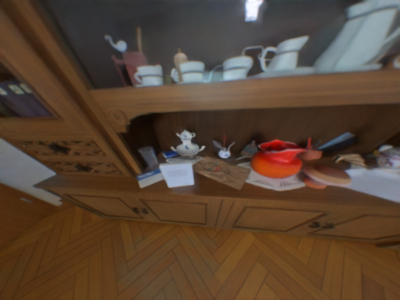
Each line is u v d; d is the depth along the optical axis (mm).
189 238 712
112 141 395
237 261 600
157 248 671
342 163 541
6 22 189
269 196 381
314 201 355
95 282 554
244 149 646
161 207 542
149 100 284
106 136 371
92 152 412
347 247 634
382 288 496
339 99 244
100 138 360
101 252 666
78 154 433
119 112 317
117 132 373
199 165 581
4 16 184
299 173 485
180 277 556
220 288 517
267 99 258
